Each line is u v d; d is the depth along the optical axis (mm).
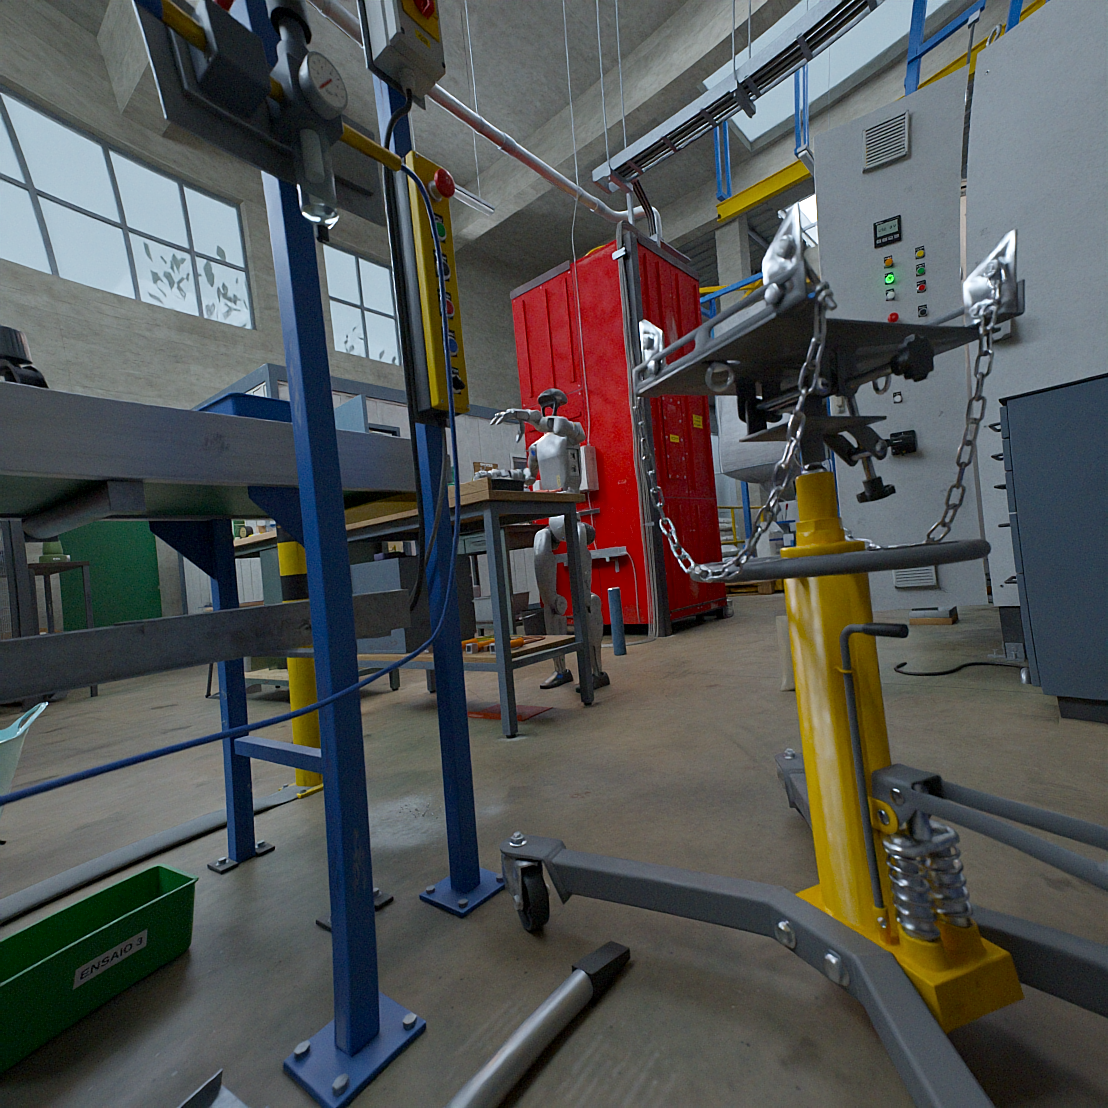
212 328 7464
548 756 1829
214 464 965
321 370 808
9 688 689
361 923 792
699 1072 707
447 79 7447
